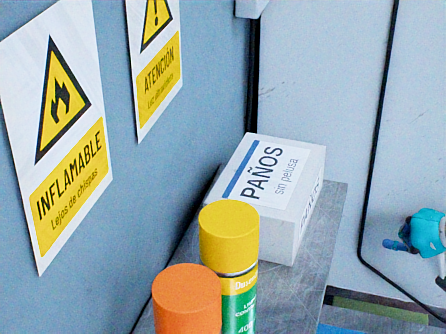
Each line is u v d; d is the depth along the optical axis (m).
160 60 0.757
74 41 0.550
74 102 0.567
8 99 0.469
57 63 0.528
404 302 1.426
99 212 0.665
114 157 0.681
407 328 1.381
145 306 0.856
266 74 1.219
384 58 1.138
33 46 0.490
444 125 1.174
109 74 0.637
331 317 1.407
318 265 0.906
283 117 1.259
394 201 1.292
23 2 0.475
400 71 1.142
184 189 0.947
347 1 1.101
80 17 0.554
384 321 1.397
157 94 0.765
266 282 0.879
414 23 1.090
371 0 1.089
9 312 0.523
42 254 0.553
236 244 0.671
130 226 0.757
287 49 1.180
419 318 2.050
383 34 1.115
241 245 0.674
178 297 0.595
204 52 0.938
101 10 0.599
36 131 0.513
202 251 0.697
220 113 1.081
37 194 0.530
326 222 0.985
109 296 0.727
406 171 1.247
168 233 0.904
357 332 1.370
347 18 1.117
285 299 0.852
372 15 1.102
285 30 1.161
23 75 0.483
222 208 0.704
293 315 0.829
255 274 0.719
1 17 0.452
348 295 1.461
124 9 0.648
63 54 0.535
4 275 0.508
